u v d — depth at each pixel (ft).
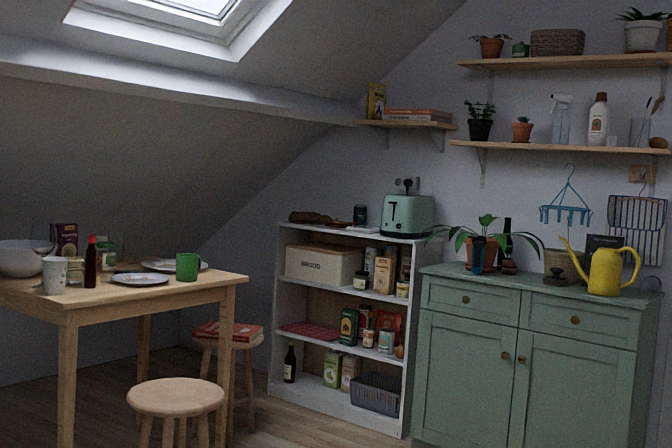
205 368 9.348
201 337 9.186
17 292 6.936
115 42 7.099
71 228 8.304
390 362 9.931
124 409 10.286
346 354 11.416
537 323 8.298
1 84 6.839
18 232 9.558
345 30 9.032
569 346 8.081
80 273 7.784
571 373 8.106
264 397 11.199
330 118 10.324
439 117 9.768
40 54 6.475
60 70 6.554
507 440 8.604
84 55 6.929
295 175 11.939
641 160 8.617
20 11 6.145
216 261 13.185
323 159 11.564
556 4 9.159
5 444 8.838
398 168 10.708
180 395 6.959
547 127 9.300
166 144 9.390
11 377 11.004
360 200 11.155
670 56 7.785
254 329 9.466
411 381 9.905
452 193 10.178
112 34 6.969
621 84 8.719
